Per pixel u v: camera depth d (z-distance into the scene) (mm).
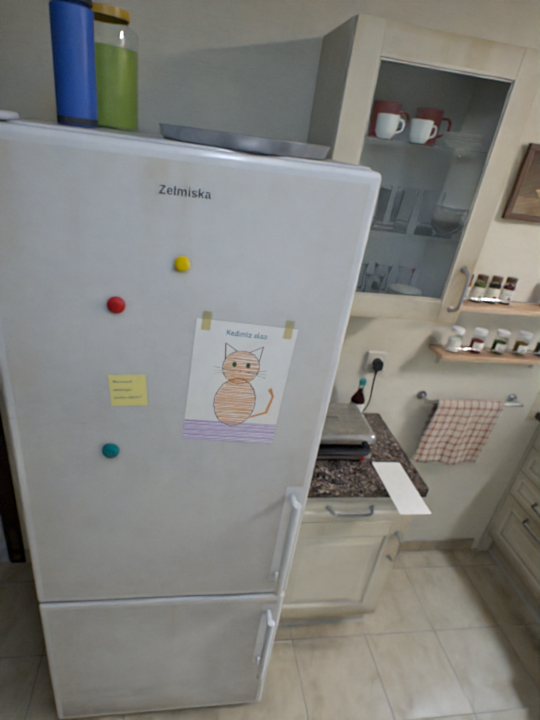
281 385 988
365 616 2035
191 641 1398
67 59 820
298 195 802
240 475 1099
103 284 830
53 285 818
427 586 2221
